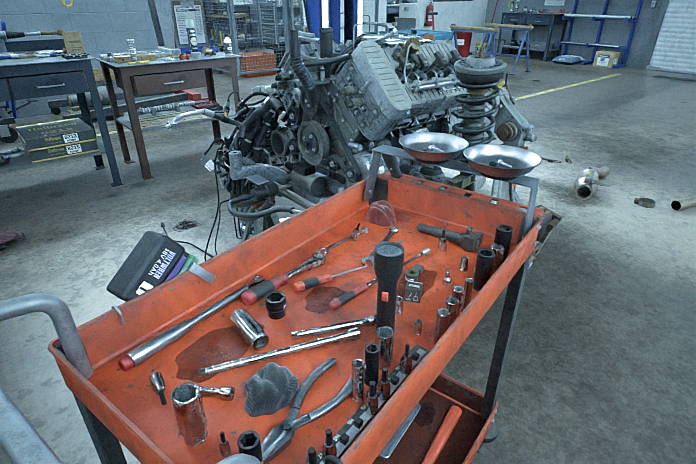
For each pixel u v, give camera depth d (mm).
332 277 863
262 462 484
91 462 1319
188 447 545
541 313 1935
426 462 1097
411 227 1055
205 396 614
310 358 678
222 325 744
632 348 1746
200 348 696
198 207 2873
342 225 1063
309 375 636
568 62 8464
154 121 3348
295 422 565
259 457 474
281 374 598
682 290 2087
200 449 543
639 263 2293
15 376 1612
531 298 2029
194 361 672
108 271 2216
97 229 2605
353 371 582
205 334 724
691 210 2852
